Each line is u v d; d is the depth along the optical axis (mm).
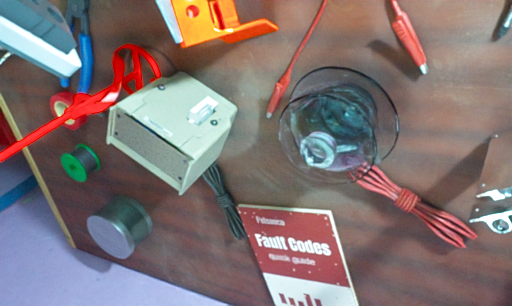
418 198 526
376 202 558
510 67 405
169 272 903
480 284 548
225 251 770
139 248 910
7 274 1036
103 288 954
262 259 718
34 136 512
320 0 457
